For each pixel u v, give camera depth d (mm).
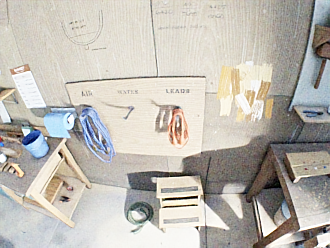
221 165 1445
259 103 1022
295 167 906
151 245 1377
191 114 1120
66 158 1556
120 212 1676
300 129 1101
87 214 1641
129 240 1419
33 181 1037
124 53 932
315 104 931
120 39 881
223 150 1325
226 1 695
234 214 1565
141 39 872
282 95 968
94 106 1175
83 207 1712
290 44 761
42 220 1515
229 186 1652
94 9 777
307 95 905
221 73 939
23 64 1023
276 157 1081
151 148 1374
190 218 1368
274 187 1617
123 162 1586
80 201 1775
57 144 1383
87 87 1080
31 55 973
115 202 1779
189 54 897
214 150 1336
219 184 1642
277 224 1202
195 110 1097
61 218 1333
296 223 700
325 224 631
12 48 937
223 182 1613
